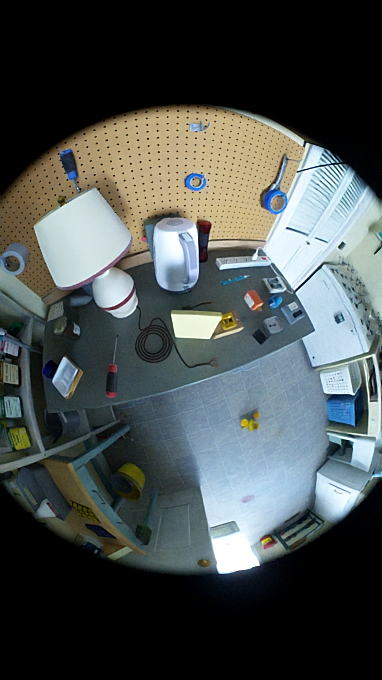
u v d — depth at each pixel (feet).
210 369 1.305
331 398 3.629
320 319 3.403
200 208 1.108
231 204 1.084
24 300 1.120
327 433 3.195
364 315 2.031
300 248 2.118
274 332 1.388
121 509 1.773
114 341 1.358
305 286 3.629
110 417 3.310
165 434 3.533
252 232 1.561
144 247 1.451
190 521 1.351
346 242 1.586
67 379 1.125
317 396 3.883
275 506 2.140
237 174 0.672
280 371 4.226
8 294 0.795
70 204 0.268
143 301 1.518
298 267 2.952
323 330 3.371
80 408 1.104
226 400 3.920
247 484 2.843
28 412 0.896
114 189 0.623
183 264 1.149
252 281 1.682
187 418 3.723
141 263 1.695
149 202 0.899
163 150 0.365
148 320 1.444
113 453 3.160
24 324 1.269
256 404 3.874
